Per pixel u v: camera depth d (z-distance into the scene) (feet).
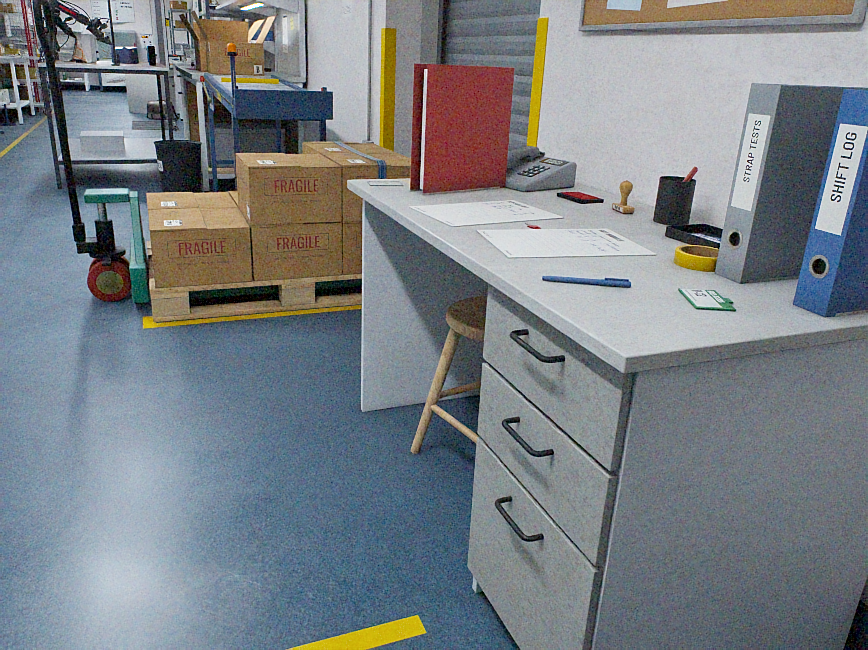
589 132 6.772
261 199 9.357
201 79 15.191
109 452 6.354
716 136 5.278
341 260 10.079
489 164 6.232
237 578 4.912
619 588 3.411
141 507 5.619
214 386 7.682
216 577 4.913
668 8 5.557
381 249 6.726
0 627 4.414
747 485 3.508
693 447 3.257
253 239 9.497
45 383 7.576
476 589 4.865
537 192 6.287
